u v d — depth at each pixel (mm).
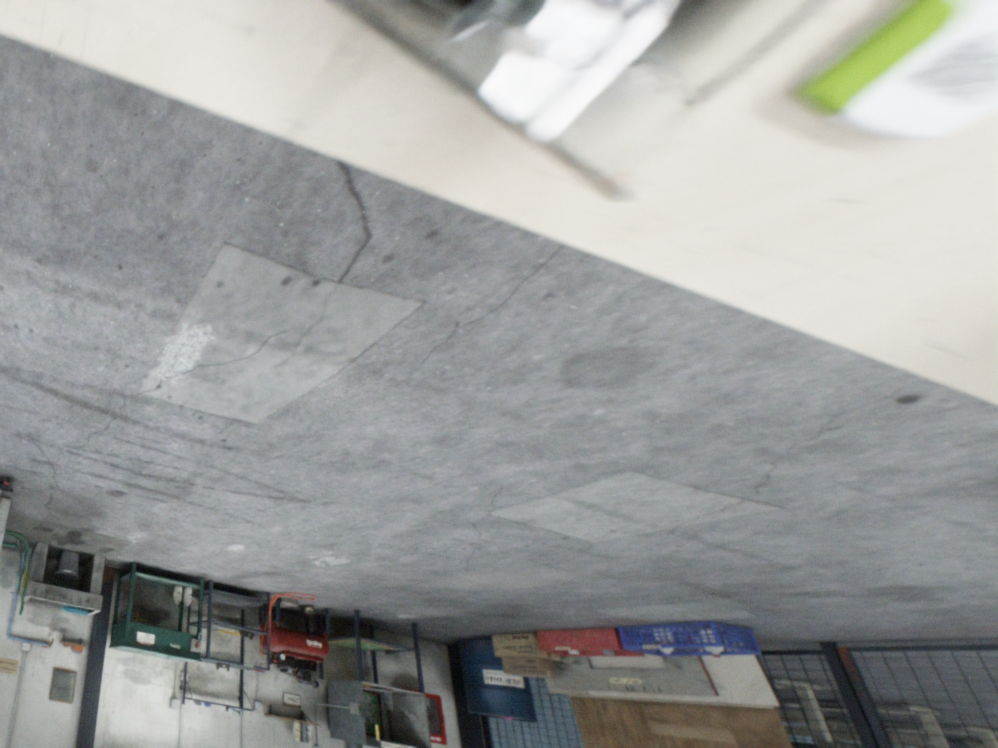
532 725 5278
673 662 3612
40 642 4422
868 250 291
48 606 4517
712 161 263
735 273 317
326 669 4983
